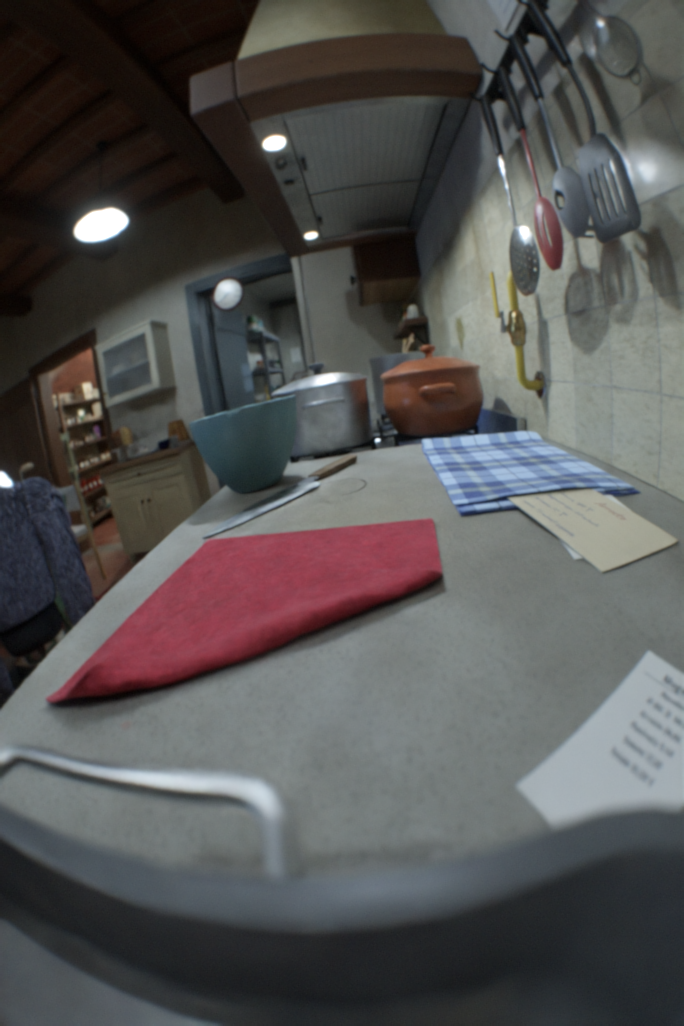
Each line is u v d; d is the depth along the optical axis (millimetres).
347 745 140
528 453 498
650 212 194
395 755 132
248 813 114
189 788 62
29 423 2929
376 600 224
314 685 177
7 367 2789
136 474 2744
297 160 691
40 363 2776
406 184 879
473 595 222
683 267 184
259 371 4107
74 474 4042
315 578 270
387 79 390
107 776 63
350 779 125
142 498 2811
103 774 63
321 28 363
